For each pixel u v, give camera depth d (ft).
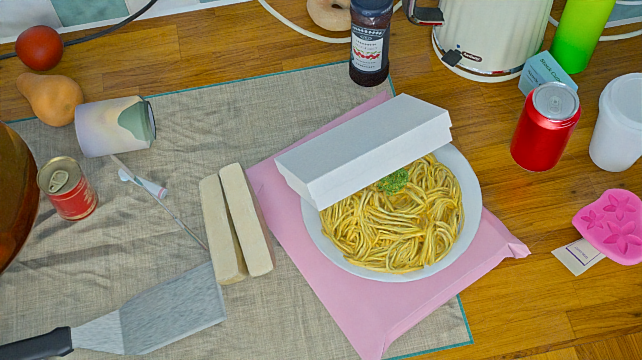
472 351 2.837
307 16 3.676
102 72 3.540
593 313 2.897
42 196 3.215
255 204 2.947
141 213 3.161
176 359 2.849
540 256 3.020
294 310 2.933
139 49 3.602
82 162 3.294
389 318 2.830
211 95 3.453
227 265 2.782
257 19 3.675
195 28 3.658
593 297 2.929
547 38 3.568
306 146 2.978
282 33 3.627
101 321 2.902
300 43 3.594
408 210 2.866
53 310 2.960
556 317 2.893
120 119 3.127
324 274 2.940
